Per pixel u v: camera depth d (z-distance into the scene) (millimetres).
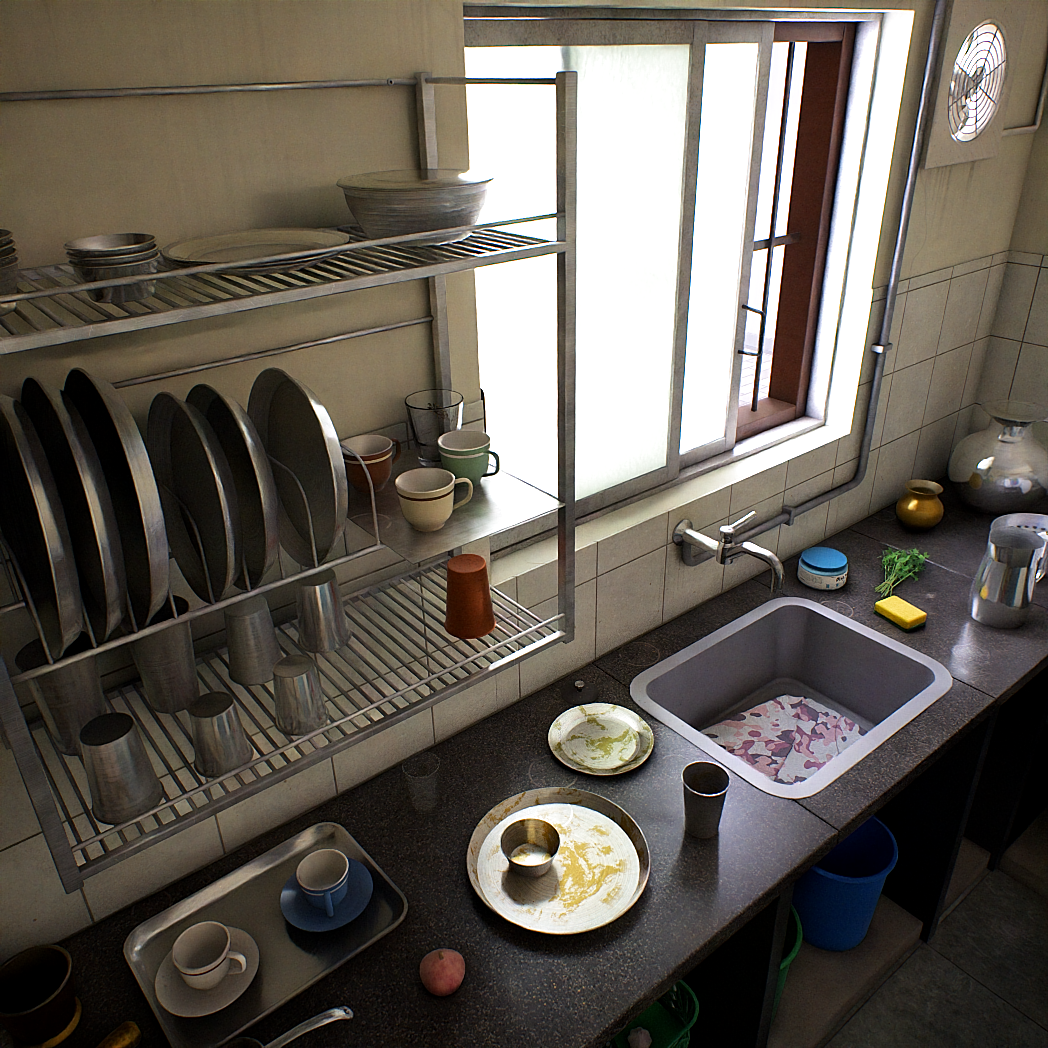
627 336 1696
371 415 1305
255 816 1427
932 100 1899
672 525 1858
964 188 2129
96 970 1239
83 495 925
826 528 2280
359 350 1255
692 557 1914
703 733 1907
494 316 1481
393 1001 1188
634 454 1831
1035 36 2089
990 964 2114
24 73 902
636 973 1217
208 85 1001
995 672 1785
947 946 2159
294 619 1324
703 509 1908
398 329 1283
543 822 1403
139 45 956
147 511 845
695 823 1410
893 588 2071
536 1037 1141
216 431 1057
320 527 1088
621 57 1457
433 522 1105
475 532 1116
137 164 996
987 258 2313
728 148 1724
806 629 2025
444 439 1243
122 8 935
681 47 1530
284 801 1454
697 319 1844
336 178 1146
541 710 1711
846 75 1896
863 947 2094
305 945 1265
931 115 1909
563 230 1021
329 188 1145
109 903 1311
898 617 1919
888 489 2422
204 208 1057
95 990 1212
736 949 1595
